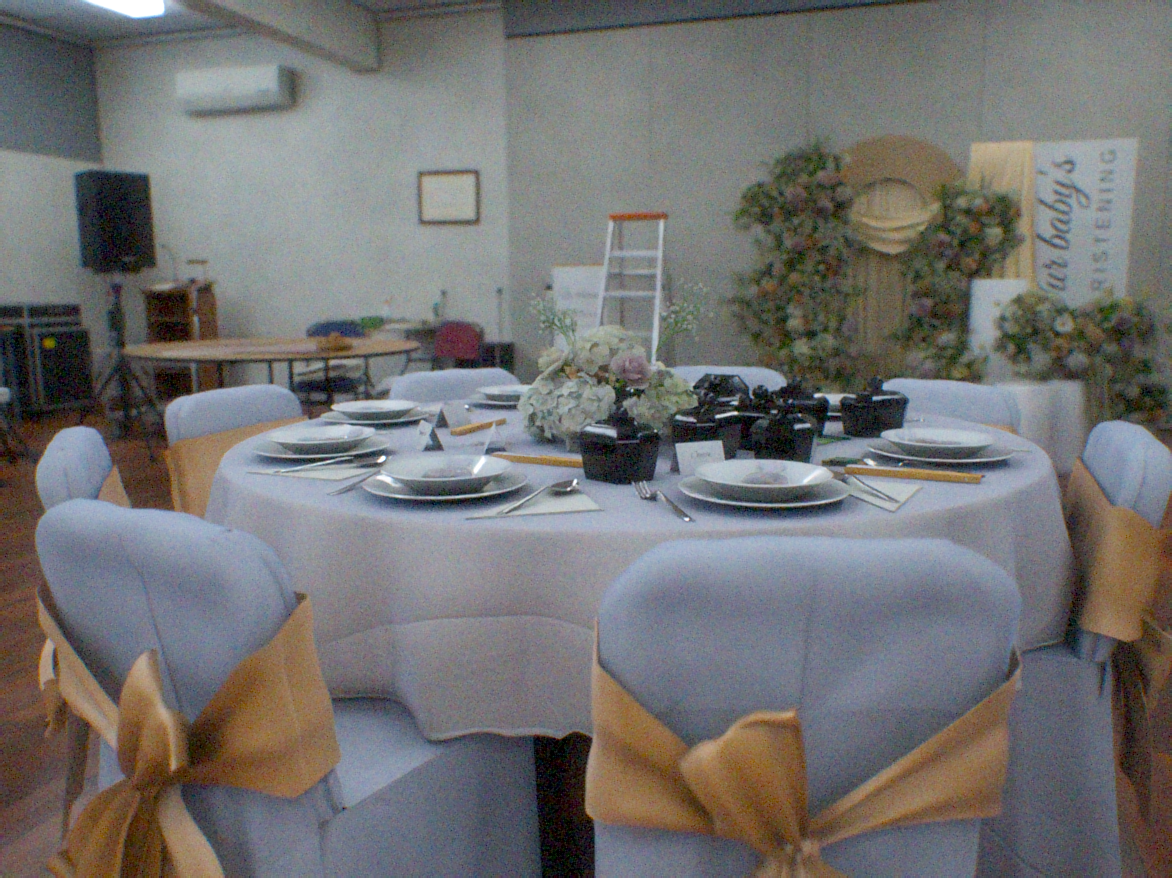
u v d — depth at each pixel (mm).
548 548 1284
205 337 8583
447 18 8057
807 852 1003
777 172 6408
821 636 998
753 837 970
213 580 1041
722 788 958
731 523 1306
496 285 8282
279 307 8962
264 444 1875
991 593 965
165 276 9284
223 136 8861
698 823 1027
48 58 8675
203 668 1133
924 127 7079
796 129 7345
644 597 966
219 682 1130
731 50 7397
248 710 1058
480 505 1424
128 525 1107
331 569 1399
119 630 1218
